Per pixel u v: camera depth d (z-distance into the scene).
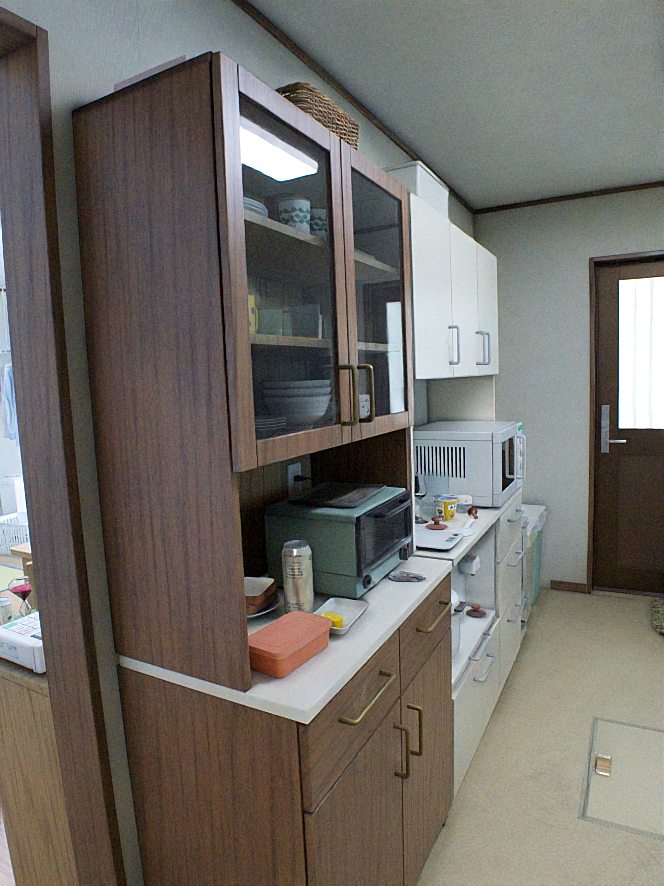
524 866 1.509
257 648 0.995
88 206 0.995
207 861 1.053
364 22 1.542
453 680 1.695
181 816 1.072
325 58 1.723
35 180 0.954
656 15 1.509
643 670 2.497
